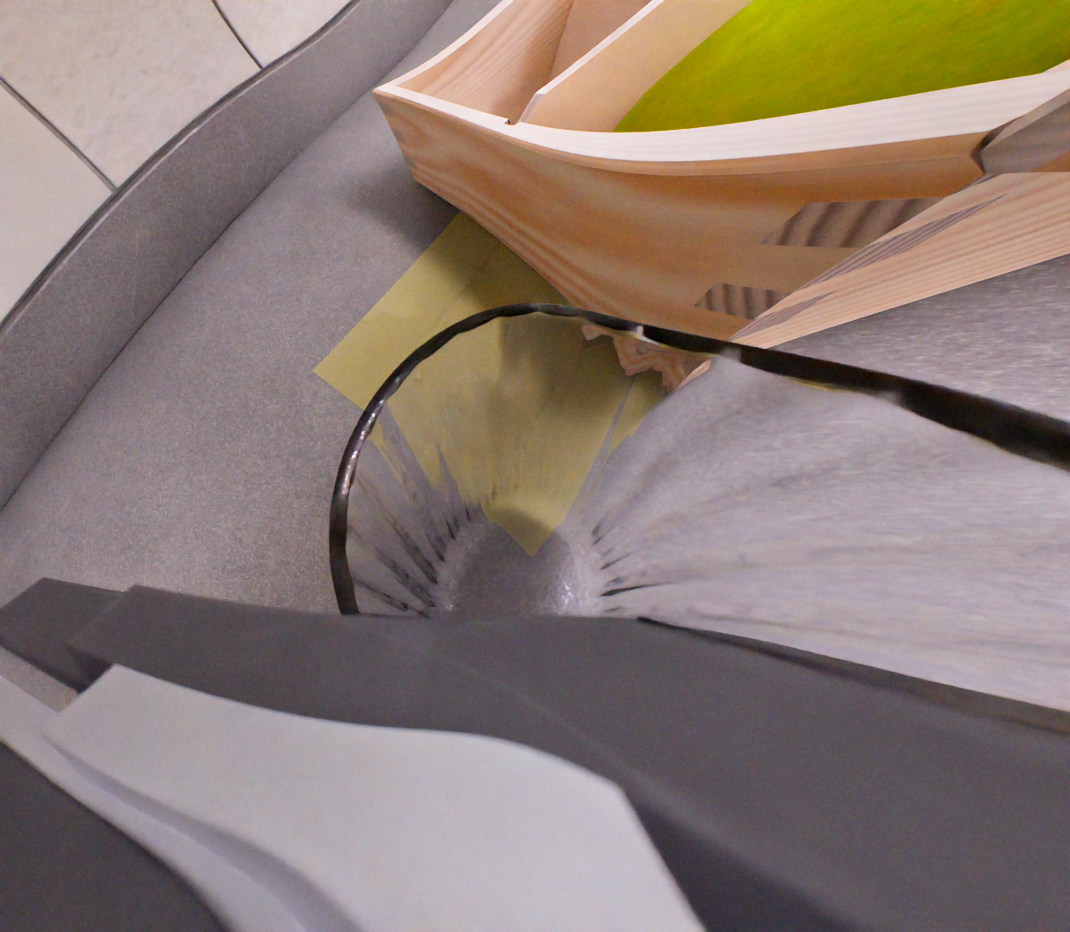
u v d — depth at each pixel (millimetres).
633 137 92
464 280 182
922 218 71
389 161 248
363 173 255
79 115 216
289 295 239
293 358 218
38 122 205
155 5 197
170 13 203
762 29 97
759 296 85
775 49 94
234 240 291
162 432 244
